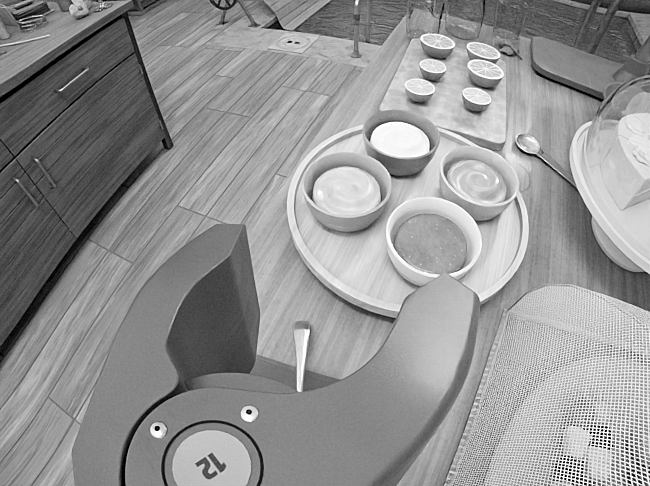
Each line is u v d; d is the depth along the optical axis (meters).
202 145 1.704
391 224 0.358
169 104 1.927
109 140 1.311
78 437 0.073
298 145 1.674
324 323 0.372
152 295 0.111
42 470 0.900
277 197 0.466
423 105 0.543
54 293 1.270
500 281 0.350
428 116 0.527
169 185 1.566
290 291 0.393
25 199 1.019
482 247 0.381
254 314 0.177
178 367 0.104
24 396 1.029
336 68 2.053
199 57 2.229
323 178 0.400
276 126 1.760
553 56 0.653
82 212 1.299
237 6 2.755
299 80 1.988
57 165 1.109
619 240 0.306
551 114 0.566
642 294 0.366
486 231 0.393
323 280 0.366
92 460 0.069
